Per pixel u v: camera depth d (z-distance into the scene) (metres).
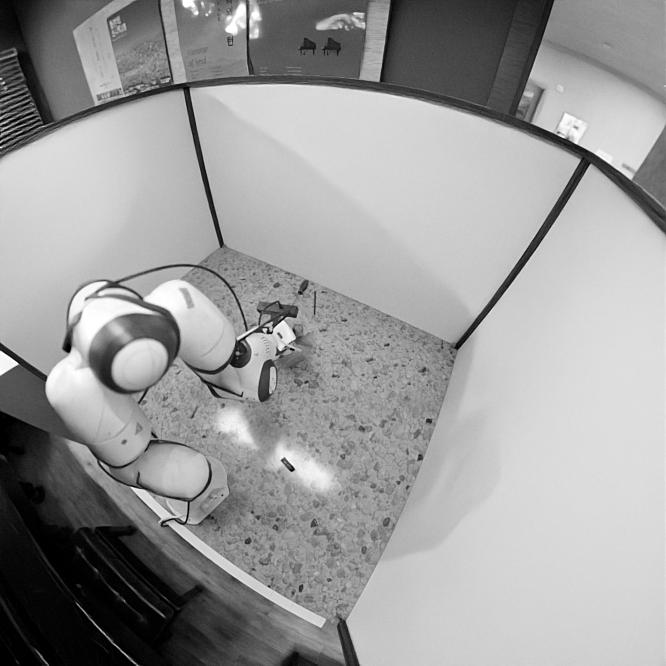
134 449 0.339
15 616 0.266
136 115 0.649
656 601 0.057
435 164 0.614
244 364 0.569
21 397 0.787
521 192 0.540
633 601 0.072
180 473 0.404
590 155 0.359
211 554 0.583
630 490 0.133
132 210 0.839
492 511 0.320
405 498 0.709
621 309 0.235
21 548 0.416
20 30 0.709
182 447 0.456
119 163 0.697
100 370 0.225
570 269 0.398
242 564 0.574
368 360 1.006
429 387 0.945
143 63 0.771
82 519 1.026
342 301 1.185
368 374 0.970
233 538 0.617
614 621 0.073
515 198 0.560
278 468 0.755
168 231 1.043
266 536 0.629
